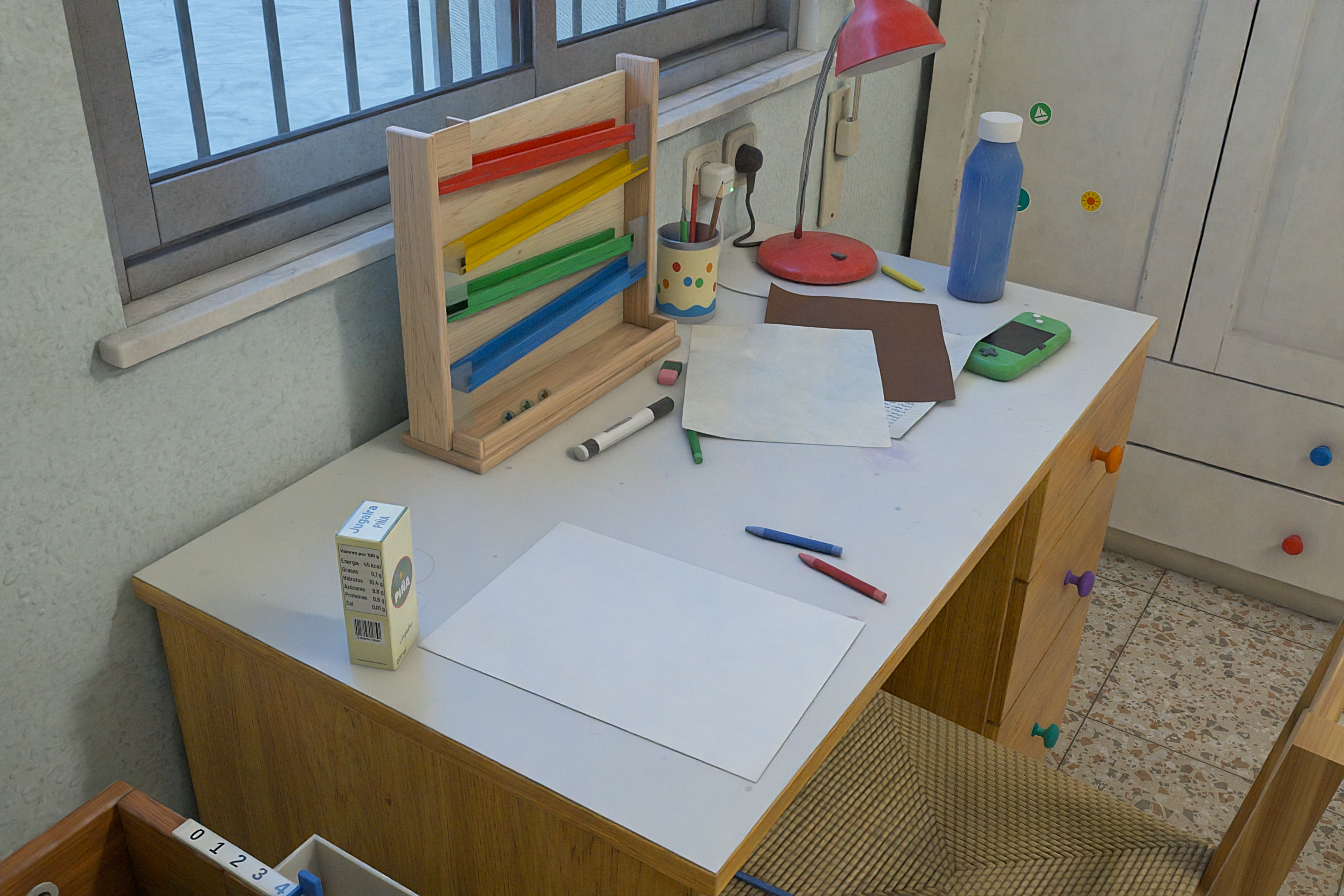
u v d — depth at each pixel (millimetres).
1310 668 2208
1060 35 2126
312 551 1139
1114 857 1221
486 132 1232
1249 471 2251
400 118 1287
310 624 1050
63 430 1019
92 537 1072
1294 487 2219
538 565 1127
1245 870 776
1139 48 2068
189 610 1070
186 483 1141
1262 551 2297
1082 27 2103
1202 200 2110
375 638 990
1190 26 2021
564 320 1380
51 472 1021
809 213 2073
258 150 1154
